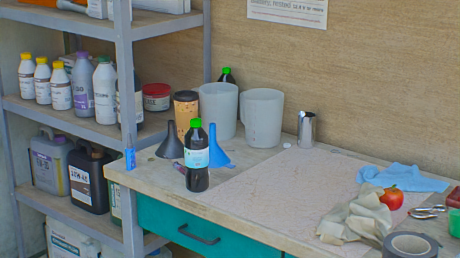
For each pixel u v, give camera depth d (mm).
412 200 1633
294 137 2050
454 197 1648
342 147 1968
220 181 1740
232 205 1604
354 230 1421
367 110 1873
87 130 2115
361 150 1927
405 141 1823
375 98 1845
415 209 1568
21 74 2372
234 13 2087
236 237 1641
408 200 1633
